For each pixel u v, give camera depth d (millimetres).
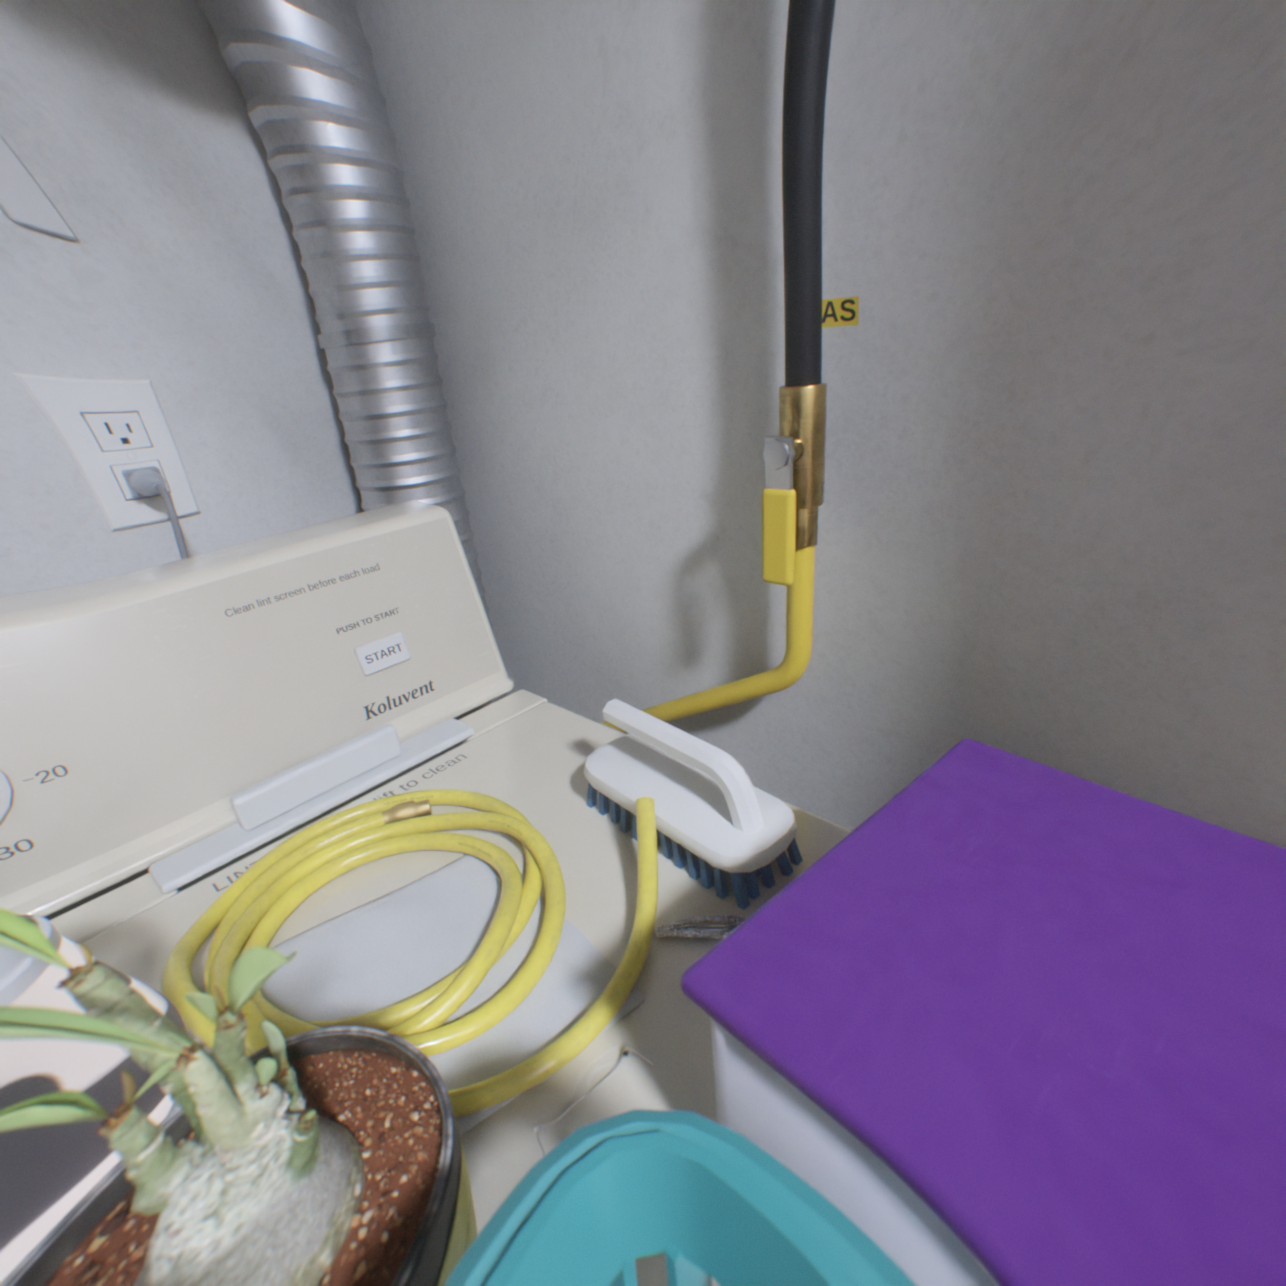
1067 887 213
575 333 553
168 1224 147
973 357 365
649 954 345
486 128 534
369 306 585
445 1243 169
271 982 345
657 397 522
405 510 581
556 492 645
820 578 484
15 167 519
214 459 617
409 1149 181
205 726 461
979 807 253
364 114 546
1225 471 314
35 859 406
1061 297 329
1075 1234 140
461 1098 271
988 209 335
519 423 643
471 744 547
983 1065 165
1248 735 346
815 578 487
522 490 679
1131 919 200
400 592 557
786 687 498
